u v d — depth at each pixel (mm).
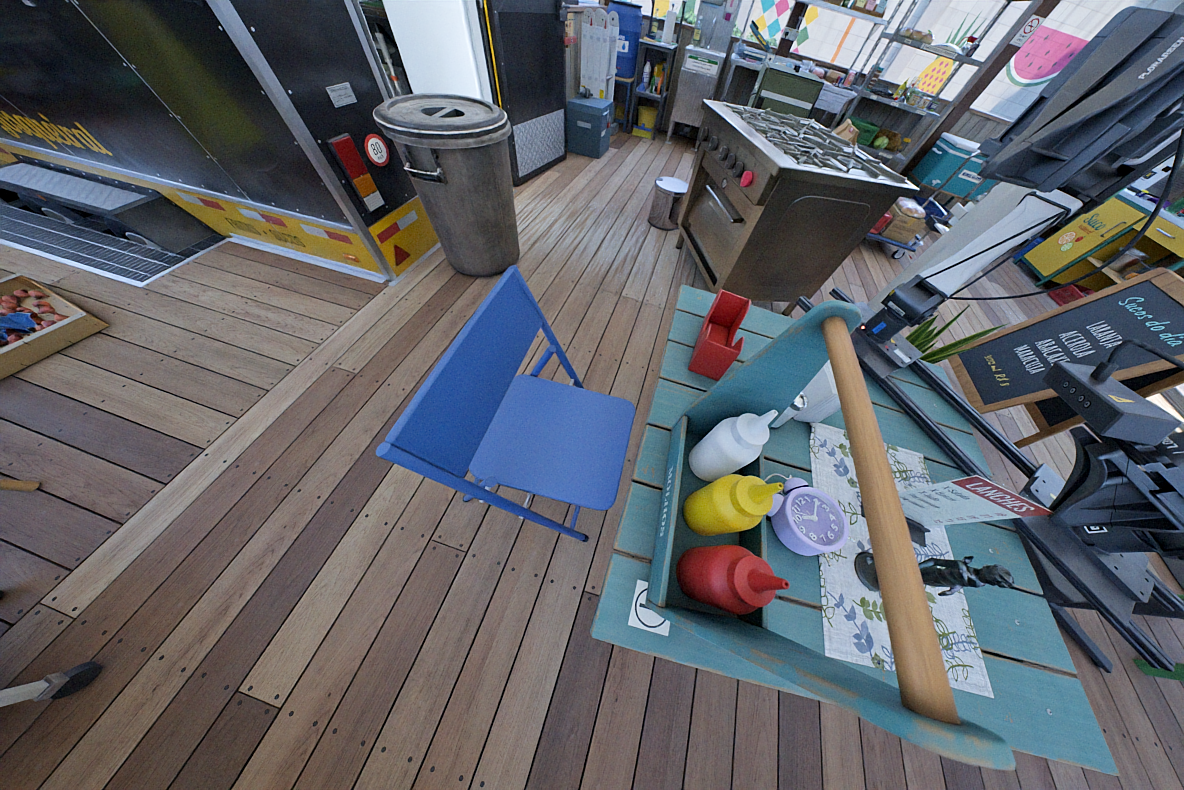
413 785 659
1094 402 231
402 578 876
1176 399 2075
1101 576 401
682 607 332
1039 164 223
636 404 1343
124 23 793
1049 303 2656
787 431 500
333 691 717
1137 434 205
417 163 1123
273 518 906
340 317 1384
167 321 1240
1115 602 381
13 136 1339
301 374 1194
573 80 2703
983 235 455
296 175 1128
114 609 728
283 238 1496
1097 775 804
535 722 743
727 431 342
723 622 271
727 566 261
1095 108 180
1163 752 853
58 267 1319
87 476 881
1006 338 1385
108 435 956
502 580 914
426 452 395
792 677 141
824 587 371
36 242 1391
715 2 2593
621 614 330
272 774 625
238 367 1170
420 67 1747
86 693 641
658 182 2019
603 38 2379
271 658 731
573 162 2732
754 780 731
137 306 1260
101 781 576
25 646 663
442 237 1445
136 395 1045
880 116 3007
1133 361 999
